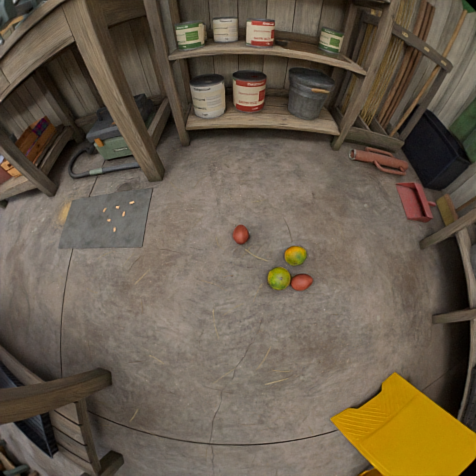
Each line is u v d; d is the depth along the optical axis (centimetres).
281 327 58.7
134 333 58.1
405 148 92.1
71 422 24.6
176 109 71.4
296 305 61.4
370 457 18.1
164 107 81.6
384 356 49.9
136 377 51.2
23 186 71.5
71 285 64.8
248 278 65.9
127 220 76.2
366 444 23.7
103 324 58.9
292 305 61.5
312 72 65.7
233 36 51.0
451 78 36.6
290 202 77.8
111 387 48.4
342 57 50.7
